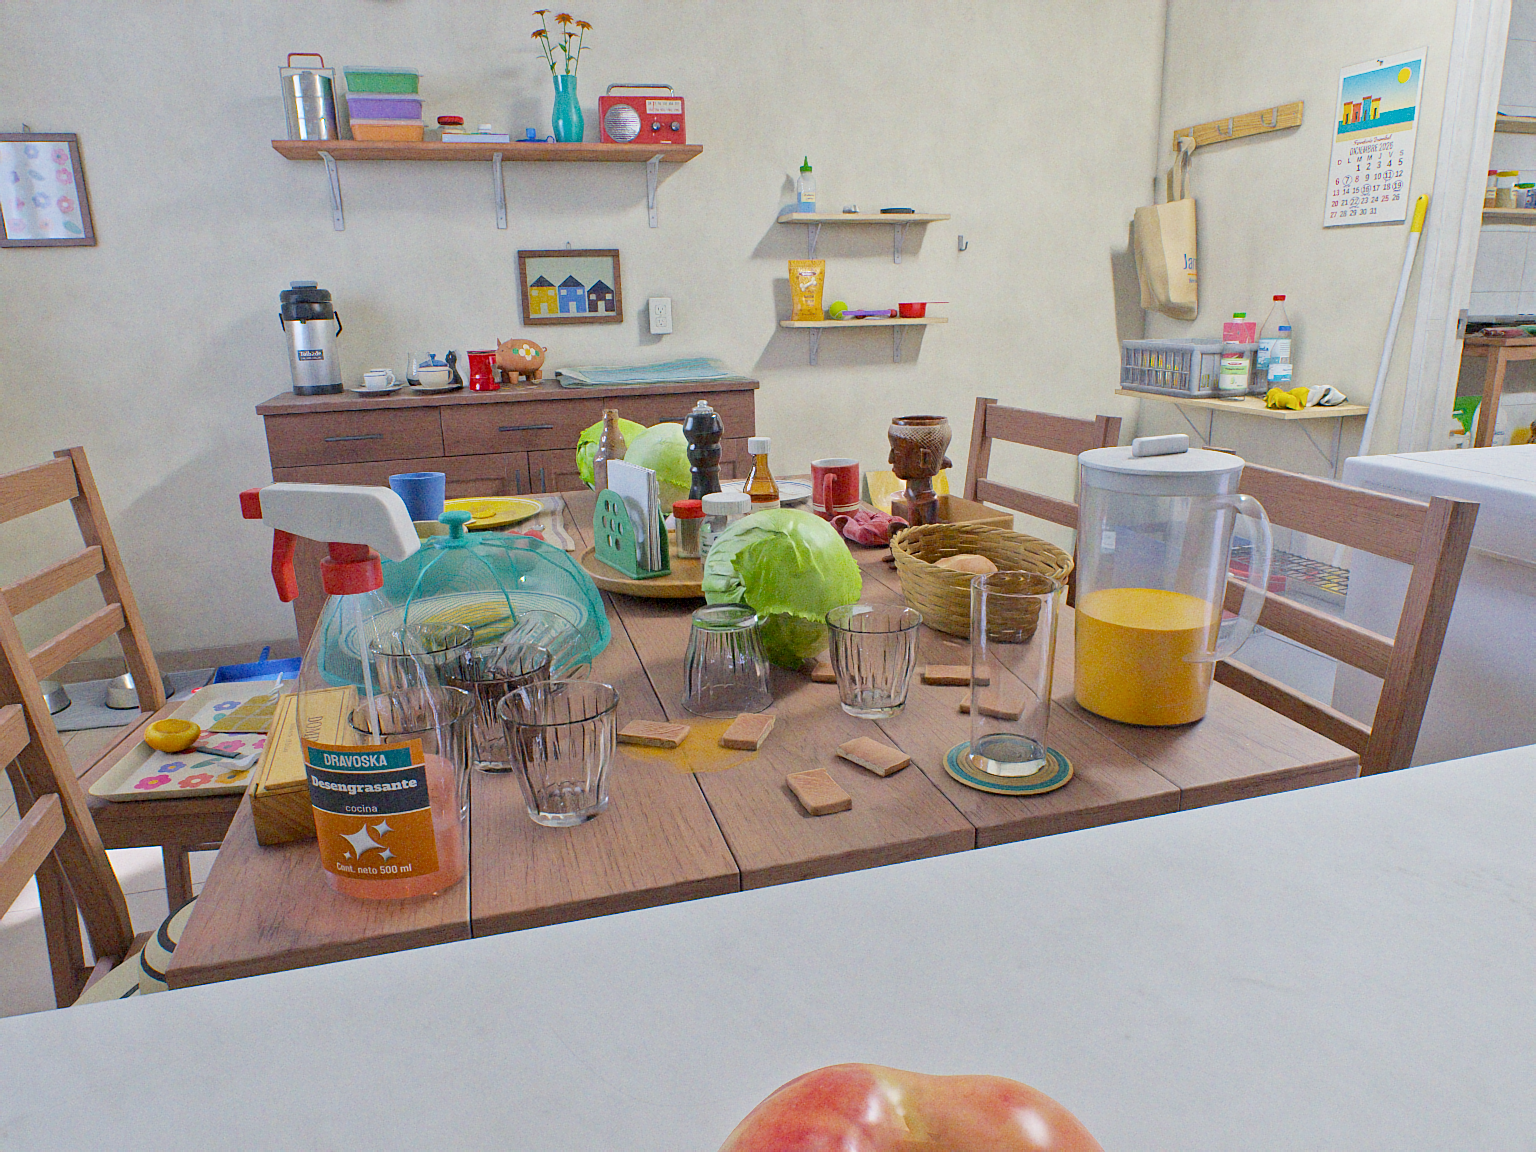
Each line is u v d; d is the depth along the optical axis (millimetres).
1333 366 3026
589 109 3109
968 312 3645
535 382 3093
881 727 863
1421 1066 312
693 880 644
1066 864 430
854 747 806
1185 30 3480
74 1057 329
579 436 2931
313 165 2934
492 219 3112
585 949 381
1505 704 1231
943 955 373
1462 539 983
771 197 3338
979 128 3479
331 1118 303
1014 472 3870
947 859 437
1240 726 846
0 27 2635
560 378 3101
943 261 3568
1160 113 3653
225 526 3119
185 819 1406
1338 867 422
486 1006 351
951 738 837
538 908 618
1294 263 3129
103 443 2963
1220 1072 313
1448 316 2698
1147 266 3540
